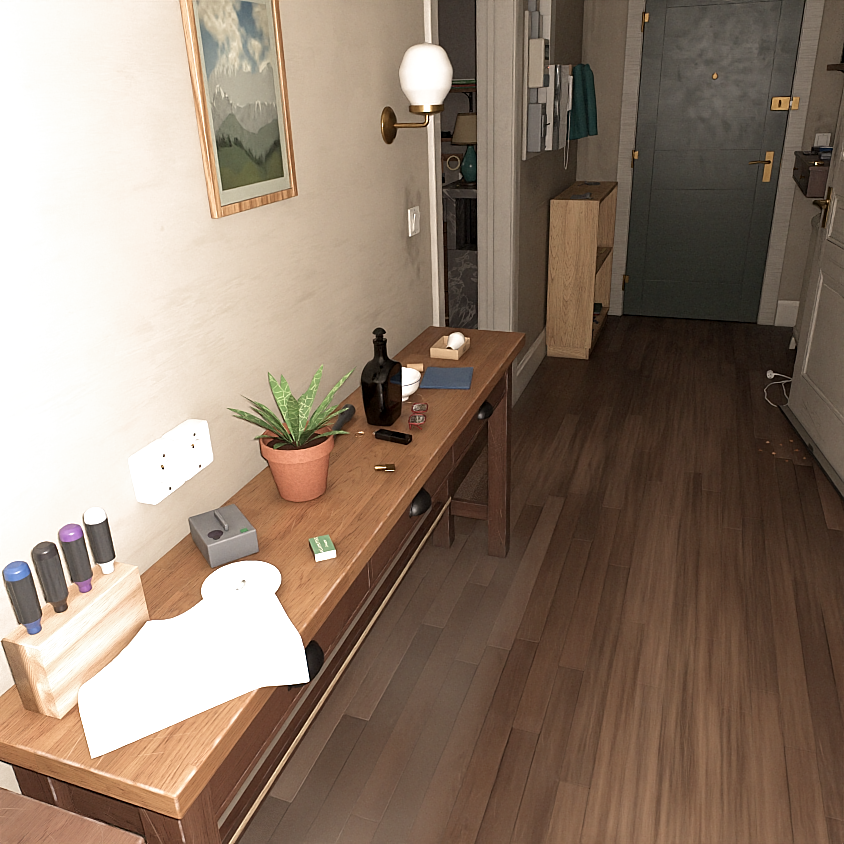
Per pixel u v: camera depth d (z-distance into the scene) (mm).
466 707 2005
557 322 4439
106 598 1012
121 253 1148
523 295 3869
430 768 1830
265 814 1728
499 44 3160
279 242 1574
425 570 2577
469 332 2393
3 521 997
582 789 1762
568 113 4433
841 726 1906
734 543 2666
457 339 2195
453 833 1669
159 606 1162
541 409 3810
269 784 1568
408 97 1943
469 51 4932
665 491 3016
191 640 1087
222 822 1610
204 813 972
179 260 1277
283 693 1160
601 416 3707
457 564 2603
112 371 1157
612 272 5169
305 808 1739
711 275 4979
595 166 4950
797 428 3377
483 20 3145
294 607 1150
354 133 1848
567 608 2367
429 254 2456
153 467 1216
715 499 2947
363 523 1365
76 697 979
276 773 1593
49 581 945
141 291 1198
